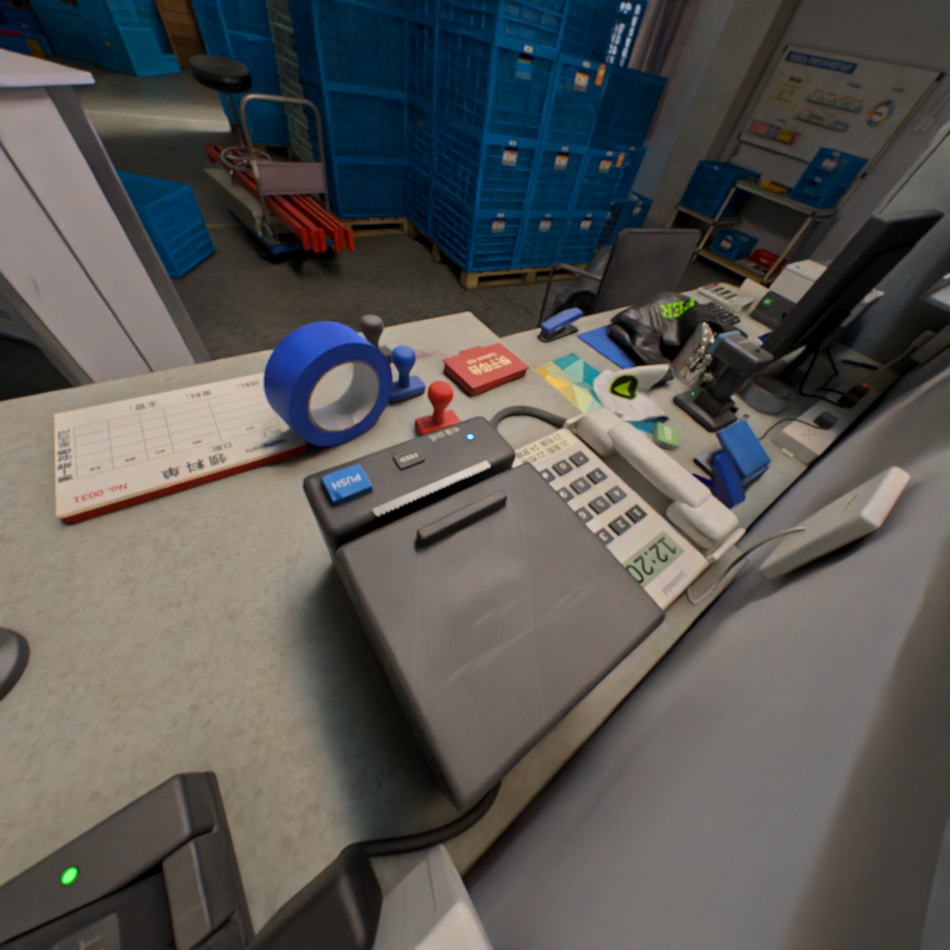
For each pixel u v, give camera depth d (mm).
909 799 82
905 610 142
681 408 852
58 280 1002
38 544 280
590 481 366
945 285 302
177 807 174
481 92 1930
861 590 180
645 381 837
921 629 126
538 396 507
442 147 2363
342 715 246
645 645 311
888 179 3132
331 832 211
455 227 2535
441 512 214
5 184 861
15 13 4754
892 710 106
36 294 965
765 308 1240
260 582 290
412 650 165
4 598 255
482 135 2012
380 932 117
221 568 292
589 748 268
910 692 107
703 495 344
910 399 624
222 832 193
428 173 2638
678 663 290
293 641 268
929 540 174
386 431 416
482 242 2517
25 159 882
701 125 3763
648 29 3851
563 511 230
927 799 80
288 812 213
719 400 799
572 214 2676
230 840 196
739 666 205
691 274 3801
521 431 455
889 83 2925
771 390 939
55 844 191
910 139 2970
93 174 1017
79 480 303
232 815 208
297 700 247
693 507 340
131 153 3279
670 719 210
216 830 189
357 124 2490
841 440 860
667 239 1301
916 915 65
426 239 3180
